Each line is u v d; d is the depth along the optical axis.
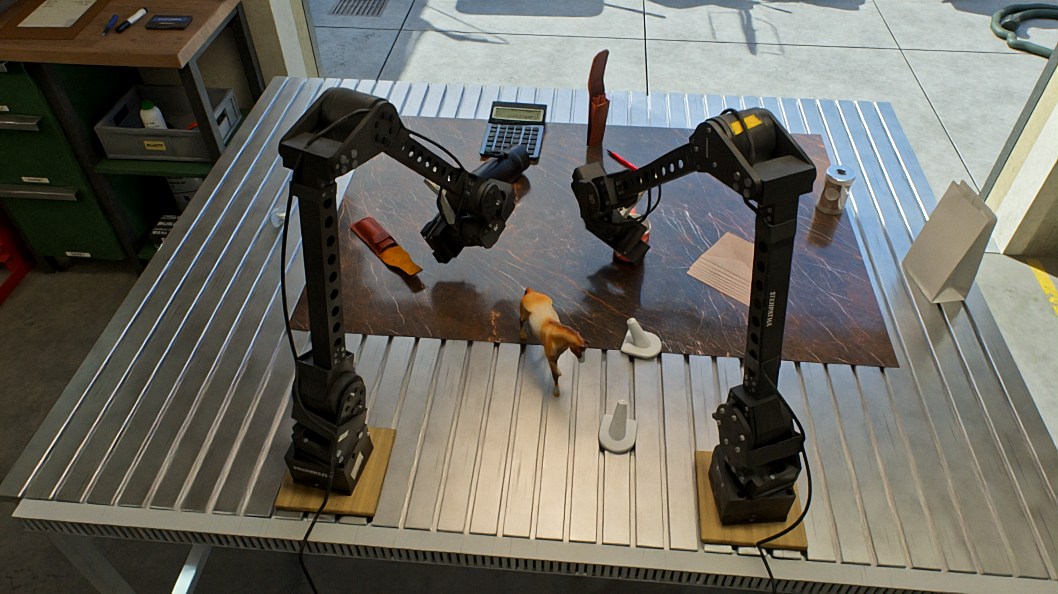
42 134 2.246
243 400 1.274
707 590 1.901
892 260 1.526
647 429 1.231
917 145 3.329
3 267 2.762
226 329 1.390
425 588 1.905
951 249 1.381
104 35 2.050
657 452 1.200
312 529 1.109
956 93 3.650
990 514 1.123
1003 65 3.849
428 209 1.643
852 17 4.248
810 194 1.681
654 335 1.366
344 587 1.906
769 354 0.965
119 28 2.056
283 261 0.943
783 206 0.850
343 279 1.484
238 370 1.321
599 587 1.906
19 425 2.261
